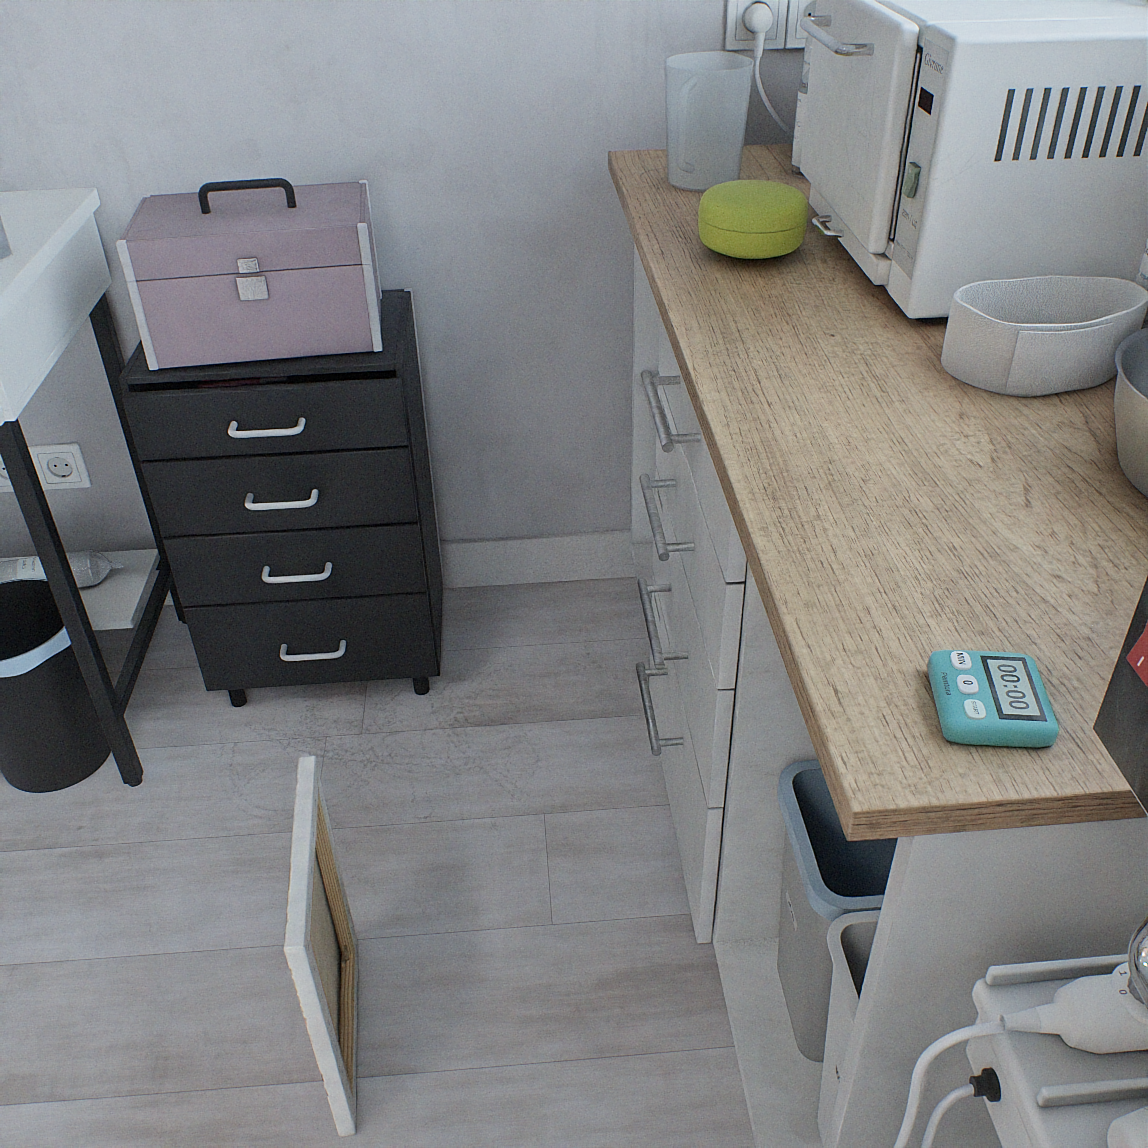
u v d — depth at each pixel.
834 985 0.975
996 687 0.626
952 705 0.617
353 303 1.423
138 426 1.452
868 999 0.702
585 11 1.502
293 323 1.427
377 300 1.503
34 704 1.544
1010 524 0.789
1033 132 0.954
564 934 1.436
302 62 1.511
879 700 0.644
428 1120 1.239
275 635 1.676
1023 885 0.634
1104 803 0.589
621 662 1.871
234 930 1.449
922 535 0.780
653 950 1.414
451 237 1.672
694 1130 1.225
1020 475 0.843
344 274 1.399
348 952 1.369
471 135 1.587
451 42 1.511
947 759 0.605
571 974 1.388
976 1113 0.792
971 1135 0.812
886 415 0.924
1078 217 1.003
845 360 1.010
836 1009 0.976
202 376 1.437
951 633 0.692
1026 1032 0.586
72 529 1.922
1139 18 0.963
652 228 1.309
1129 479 0.823
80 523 1.916
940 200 0.983
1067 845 0.616
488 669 1.862
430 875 1.517
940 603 0.717
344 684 1.838
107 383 1.767
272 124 1.556
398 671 1.738
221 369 1.444
